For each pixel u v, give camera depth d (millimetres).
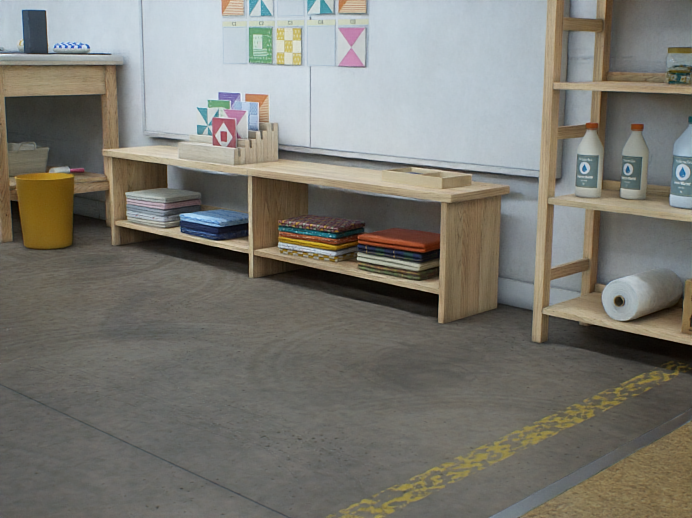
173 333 3409
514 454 2410
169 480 2248
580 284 3610
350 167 4200
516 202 3750
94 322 3537
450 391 2852
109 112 5288
